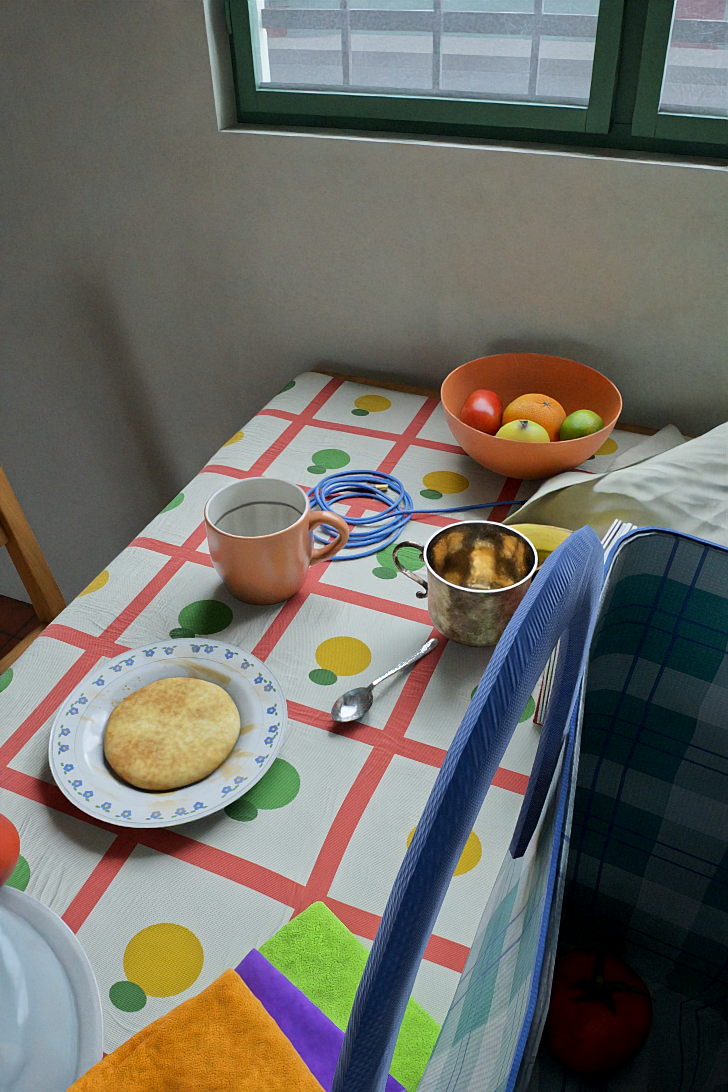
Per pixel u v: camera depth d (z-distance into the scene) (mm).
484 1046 282
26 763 659
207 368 1306
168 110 1074
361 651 746
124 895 569
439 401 1094
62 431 1528
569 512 861
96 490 1589
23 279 1347
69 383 1447
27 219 1271
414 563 839
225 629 773
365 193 1039
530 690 154
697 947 494
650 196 912
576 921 533
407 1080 462
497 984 298
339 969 512
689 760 426
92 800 610
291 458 997
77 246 1264
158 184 1146
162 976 525
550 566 157
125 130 1116
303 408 1086
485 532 745
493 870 576
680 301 966
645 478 829
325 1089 455
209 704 683
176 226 1175
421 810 617
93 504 1618
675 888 480
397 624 772
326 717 689
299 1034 478
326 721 685
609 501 834
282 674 727
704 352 990
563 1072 470
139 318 1300
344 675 724
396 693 707
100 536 1669
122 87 1080
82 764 639
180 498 935
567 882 522
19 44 1099
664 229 926
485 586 775
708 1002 497
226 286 1202
